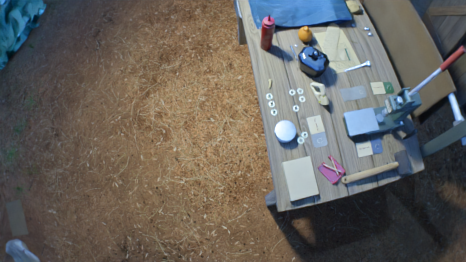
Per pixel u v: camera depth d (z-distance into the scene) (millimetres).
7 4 2414
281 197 917
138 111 2023
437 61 984
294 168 937
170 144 1901
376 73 1124
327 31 1229
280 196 919
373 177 923
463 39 1630
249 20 1269
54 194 1720
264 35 1095
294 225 1624
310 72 1094
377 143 980
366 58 1169
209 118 1979
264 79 1126
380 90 1082
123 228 1630
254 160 1835
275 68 1147
